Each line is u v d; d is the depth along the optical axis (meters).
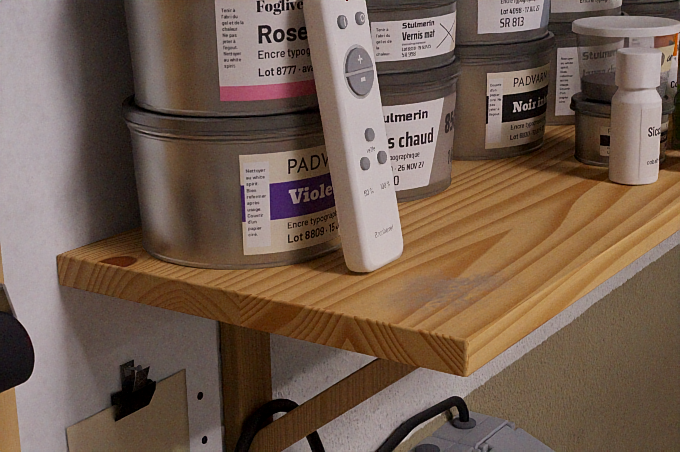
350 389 0.880
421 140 0.852
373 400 1.140
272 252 0.723
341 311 0.652
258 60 0.691
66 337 0.778
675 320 1.827
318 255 0.740
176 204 0.721
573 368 1.527
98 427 0.810
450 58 0.867
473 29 0.948
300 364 1.034
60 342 0.775
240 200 0.710
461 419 1.256
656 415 1.815
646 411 1.776
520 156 0.986
